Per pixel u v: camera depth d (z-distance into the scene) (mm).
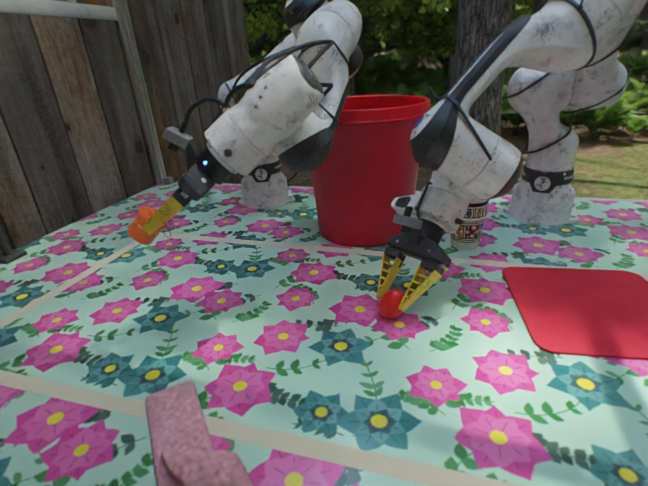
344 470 472
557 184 1022
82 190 1411
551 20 579
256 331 721
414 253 726
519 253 934
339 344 677
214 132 582
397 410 547
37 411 579
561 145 984
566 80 924
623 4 568
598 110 4751
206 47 2015
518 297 766
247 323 744
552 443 490
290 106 568
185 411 554
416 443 500
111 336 731
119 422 554
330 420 538
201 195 583
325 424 532
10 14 1138
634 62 8101
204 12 1975
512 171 619
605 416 521
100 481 476
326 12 782
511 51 593
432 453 486
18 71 1172
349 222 979
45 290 896
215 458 459
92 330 750
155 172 1607
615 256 898
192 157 609
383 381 596
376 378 602
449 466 470
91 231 1203
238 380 614
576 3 568
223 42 2153
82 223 1269
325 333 705
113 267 980
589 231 1021
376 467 473
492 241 998
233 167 593
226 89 1103
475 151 610
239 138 574
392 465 475
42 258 1049
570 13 572
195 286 877
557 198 1041
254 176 1264
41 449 521
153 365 654
